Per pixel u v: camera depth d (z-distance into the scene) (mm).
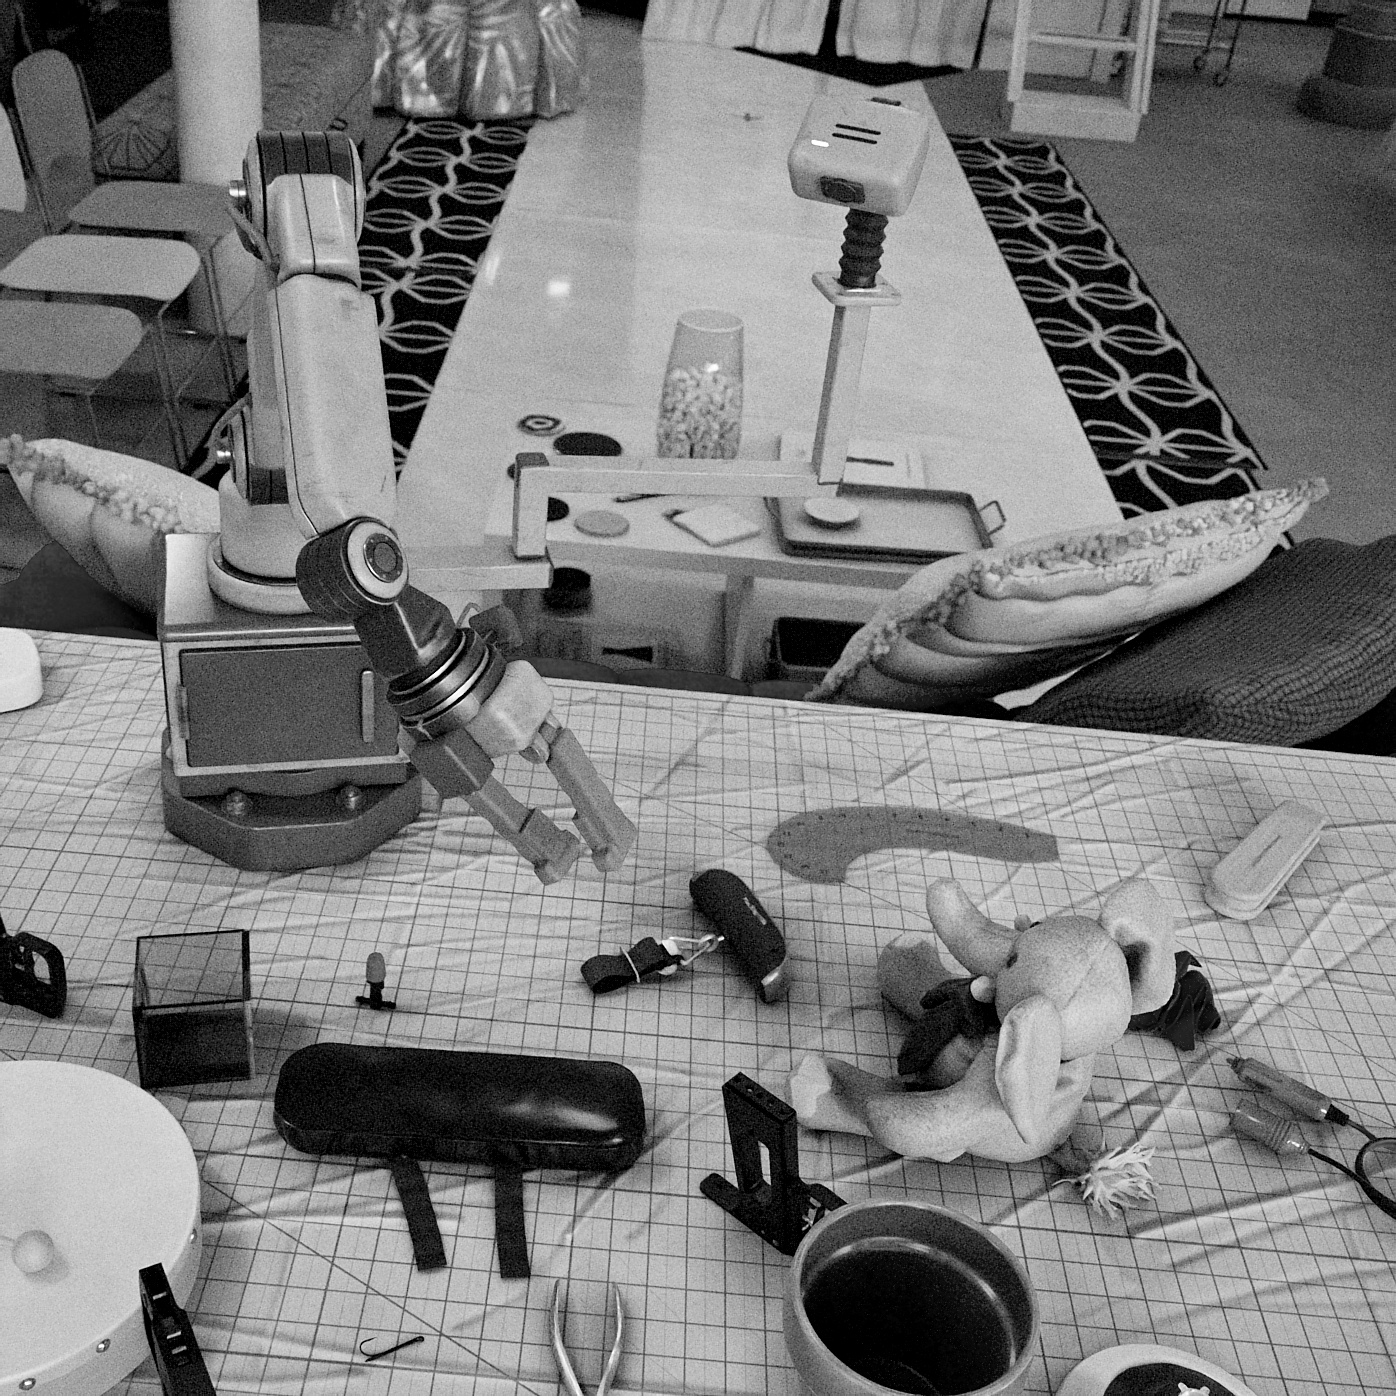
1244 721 2141
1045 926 1105
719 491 1405
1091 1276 1101
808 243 6117
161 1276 918
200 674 1307
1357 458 4805
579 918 1364
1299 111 8755
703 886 1370
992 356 5269
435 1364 1006
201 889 1357
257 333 1111
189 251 4143
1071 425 4831
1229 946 1402
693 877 1381
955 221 6515
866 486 3272
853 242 1297
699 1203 1125
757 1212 1098
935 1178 1161
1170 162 7608
